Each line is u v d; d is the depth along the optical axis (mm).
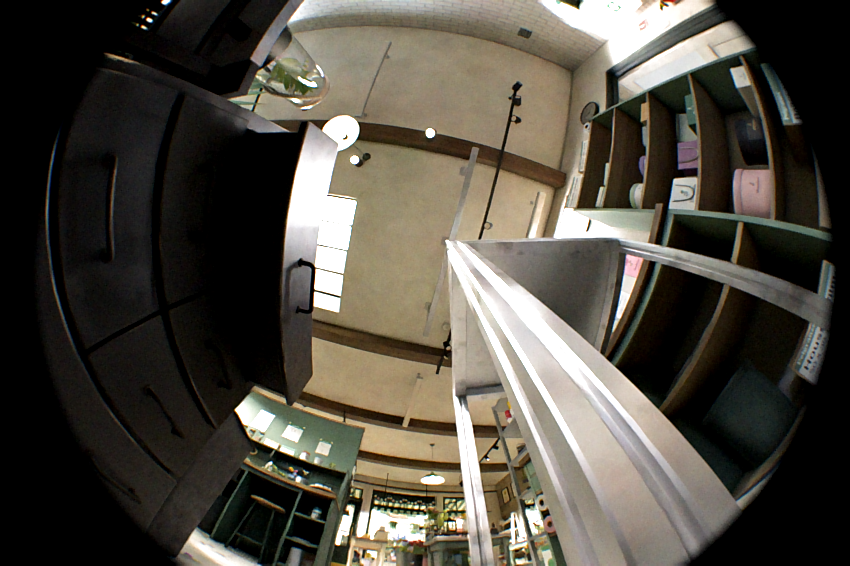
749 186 230
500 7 1251
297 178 339
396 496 3866
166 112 109
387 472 4144
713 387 396
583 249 534
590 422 51
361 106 2029
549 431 61
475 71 2108
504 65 2064
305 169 353
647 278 599
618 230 1407
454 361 618
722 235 373
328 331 2797
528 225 2645
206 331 301
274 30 199
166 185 164
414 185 2523
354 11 1493
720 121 341
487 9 1336
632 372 694
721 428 171
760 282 112
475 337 640
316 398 3320
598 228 1658
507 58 2026
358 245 2702
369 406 3414
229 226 357
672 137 690
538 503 591
